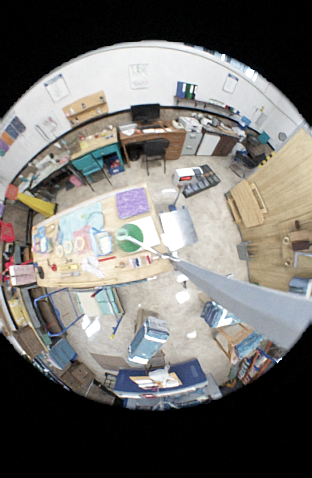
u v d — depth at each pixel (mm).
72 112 636
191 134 1413
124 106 941
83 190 1814
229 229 1632
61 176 1816
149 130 1205
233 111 865
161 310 1327
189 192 1635
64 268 666
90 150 1126
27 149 642
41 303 1007
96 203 872
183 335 1173
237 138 1366
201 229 1633
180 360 947
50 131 715
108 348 1038
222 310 686
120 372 663
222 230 1628
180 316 1291
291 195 456
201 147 1745
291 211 501
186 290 1407
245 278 1401
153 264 758
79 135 1144
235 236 1601
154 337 620
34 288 983
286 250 594
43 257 736
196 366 668
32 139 573
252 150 1871
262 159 1138
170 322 1263
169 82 569
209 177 1715
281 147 340
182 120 1245
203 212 1701
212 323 648
